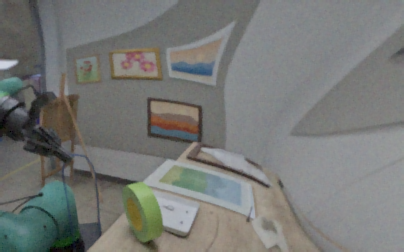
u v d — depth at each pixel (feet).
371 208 1.373
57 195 1.991
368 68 2.193
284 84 3.467
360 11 3.087
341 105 2.125
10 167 11.849
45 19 5.173
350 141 1.792
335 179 1.680
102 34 4.776
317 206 1.704
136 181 8.235
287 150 2.717
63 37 5.438
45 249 1.721
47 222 1.775
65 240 2.261
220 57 3.658
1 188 9.482
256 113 3.925
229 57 3.616
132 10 4.115
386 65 2.039
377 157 1.543
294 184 2.236
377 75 2.033
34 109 1.212
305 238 1.450
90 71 6.188
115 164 8.347
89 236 2.744
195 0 3.556
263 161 4.642
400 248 1.201
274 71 3.451
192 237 1.658
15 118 1.211
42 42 5.580
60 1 4.937
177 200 2.059
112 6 4.296
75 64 6.149
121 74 5.741
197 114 5.309
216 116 4.942
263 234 1.569
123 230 1.790
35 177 10.052
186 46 3.865
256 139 4.394
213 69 3.858
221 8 3.442
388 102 1.745
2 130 1.270
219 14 3.471
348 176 1.606
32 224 1.665
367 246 1.285
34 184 9.390
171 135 6.308
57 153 1.400
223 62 3.703
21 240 1.578
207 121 5.272
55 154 1.400
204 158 3.196
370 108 1.827
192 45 3.795
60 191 2.048
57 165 7.712
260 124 4.018
